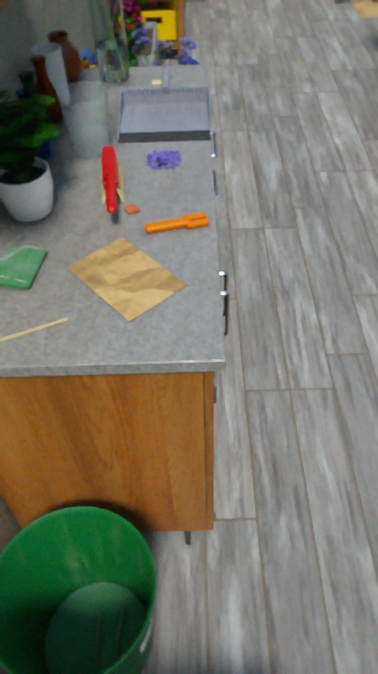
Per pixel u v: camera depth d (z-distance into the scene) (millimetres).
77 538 1295
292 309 2137
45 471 1223
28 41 1645
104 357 945
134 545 1221
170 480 1261
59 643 1366
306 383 1895
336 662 1329
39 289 1066
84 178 1328
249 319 2107
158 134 1452
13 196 1148
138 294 1046
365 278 2245
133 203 1252
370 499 1605
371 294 2182
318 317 2105
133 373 955
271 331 2062
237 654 1346
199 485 1280
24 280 1066
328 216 2535
